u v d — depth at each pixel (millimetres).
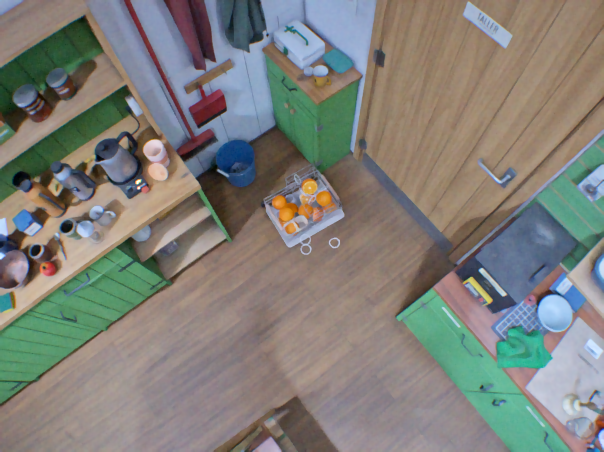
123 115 1963
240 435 1242
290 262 2613
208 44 1905
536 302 1586
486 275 1445
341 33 2041
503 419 1871
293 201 2763
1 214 1824
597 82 1058
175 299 2557
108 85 1546
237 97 2449
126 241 2108
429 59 1620
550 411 1431
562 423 1414
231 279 2589
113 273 1979
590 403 1309
